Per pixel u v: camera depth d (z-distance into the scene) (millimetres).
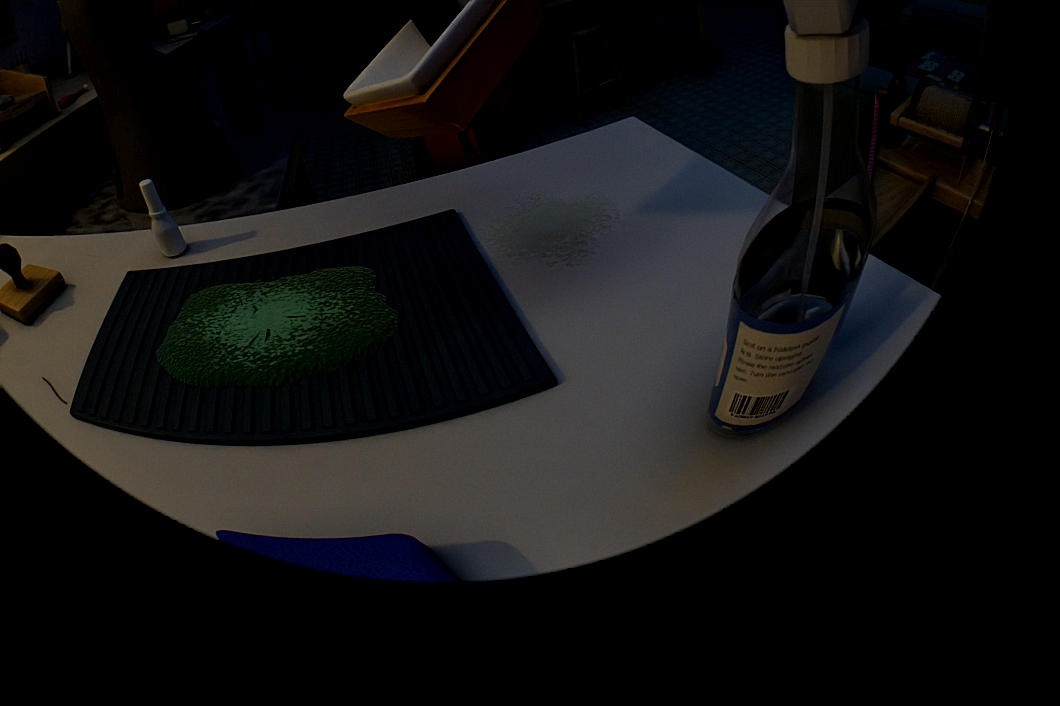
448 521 143
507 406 232
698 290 284
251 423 222
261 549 82
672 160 474
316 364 278
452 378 257
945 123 333
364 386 259
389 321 321
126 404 219
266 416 230
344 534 131
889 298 169
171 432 200
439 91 285
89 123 1056
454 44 307
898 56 1982
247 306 347
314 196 1025
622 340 263
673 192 417
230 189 762
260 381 263
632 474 150
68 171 867
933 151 379
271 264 426
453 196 518
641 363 237
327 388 259
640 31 3108
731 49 3008
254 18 4233
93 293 379
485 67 313
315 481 179
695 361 221
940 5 971
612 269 340
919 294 142
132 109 715
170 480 150
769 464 100
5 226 575
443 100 287
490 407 233
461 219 469
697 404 185
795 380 125
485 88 312
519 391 237
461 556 109
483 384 247
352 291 359
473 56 305
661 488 130
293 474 183
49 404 178
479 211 477
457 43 309
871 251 308
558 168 526
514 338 286
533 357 264
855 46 129
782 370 127
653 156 494
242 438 208
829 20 129
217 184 762
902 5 2112
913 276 531
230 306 347
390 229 463
